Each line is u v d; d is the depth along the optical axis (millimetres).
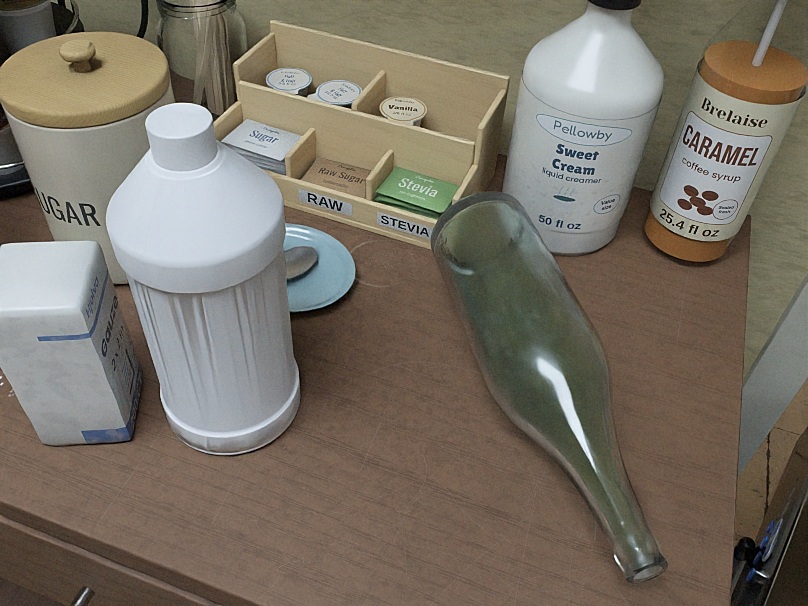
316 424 490
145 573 438
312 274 582
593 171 552
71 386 426
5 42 590
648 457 484
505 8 625
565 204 576
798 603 590
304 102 628
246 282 375
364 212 614
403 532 440
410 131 607
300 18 698
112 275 557
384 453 477
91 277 404
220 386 420
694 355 548
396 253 610
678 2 575
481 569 426
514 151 587
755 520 1458
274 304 406
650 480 473
